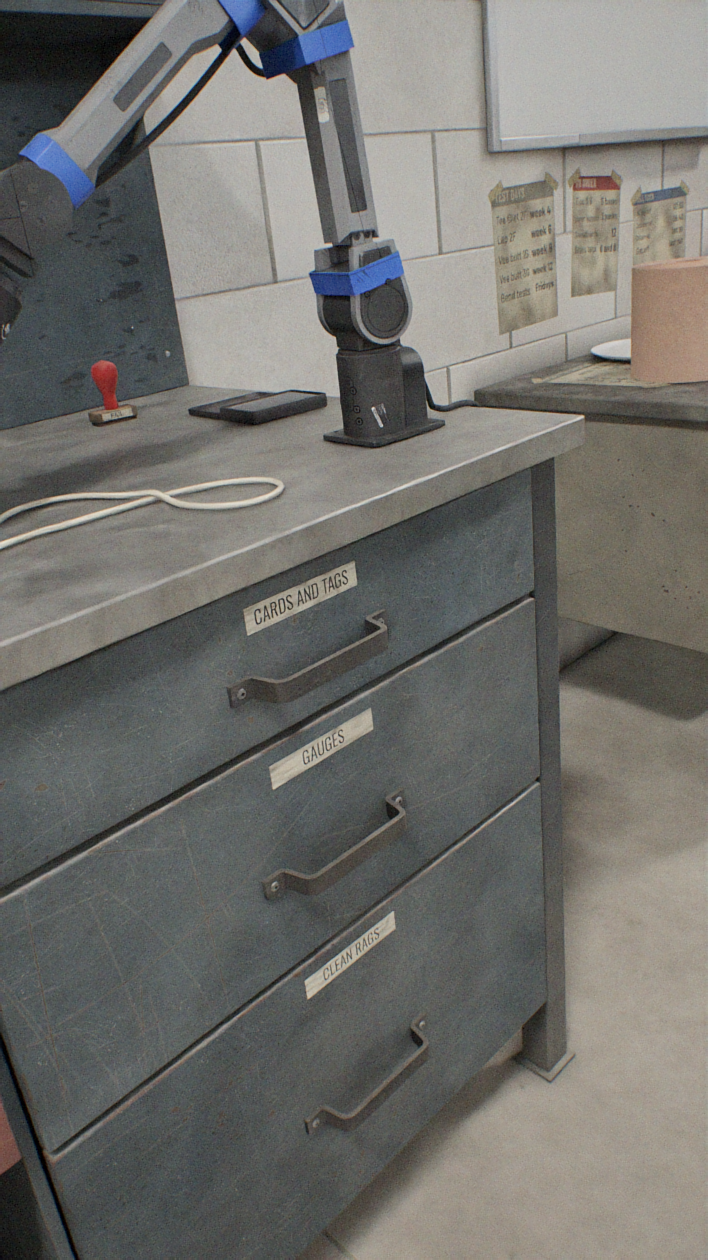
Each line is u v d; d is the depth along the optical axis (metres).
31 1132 0.787
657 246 2.282
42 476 0.968
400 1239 1.131
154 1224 0.805
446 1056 1.084
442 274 1.785
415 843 0.950
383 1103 1.013
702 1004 1.401
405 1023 1.009
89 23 1.060
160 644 0.678
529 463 0.914
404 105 1.627
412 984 1.002
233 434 1.058
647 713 2.171
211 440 1.041
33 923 0.654
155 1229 0.807
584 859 1.728
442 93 1.683
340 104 0.826
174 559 0.682
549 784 1.138
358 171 0.852
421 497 0.814
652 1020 1.384
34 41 1.122
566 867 1.713
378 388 0.922
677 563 1.733
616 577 1.837
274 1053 0.867
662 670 2.350
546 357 2.072
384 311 0.887
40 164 0.728
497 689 0.993
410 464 0.857
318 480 0.840
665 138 2.145
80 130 0.736
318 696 0.804
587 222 2.064
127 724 0.673
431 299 1.779
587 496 1.817
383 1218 1.157
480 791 1.013
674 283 1.678
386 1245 1.126
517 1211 1.147
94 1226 0.757
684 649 2.440
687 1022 1.375
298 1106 0.910
